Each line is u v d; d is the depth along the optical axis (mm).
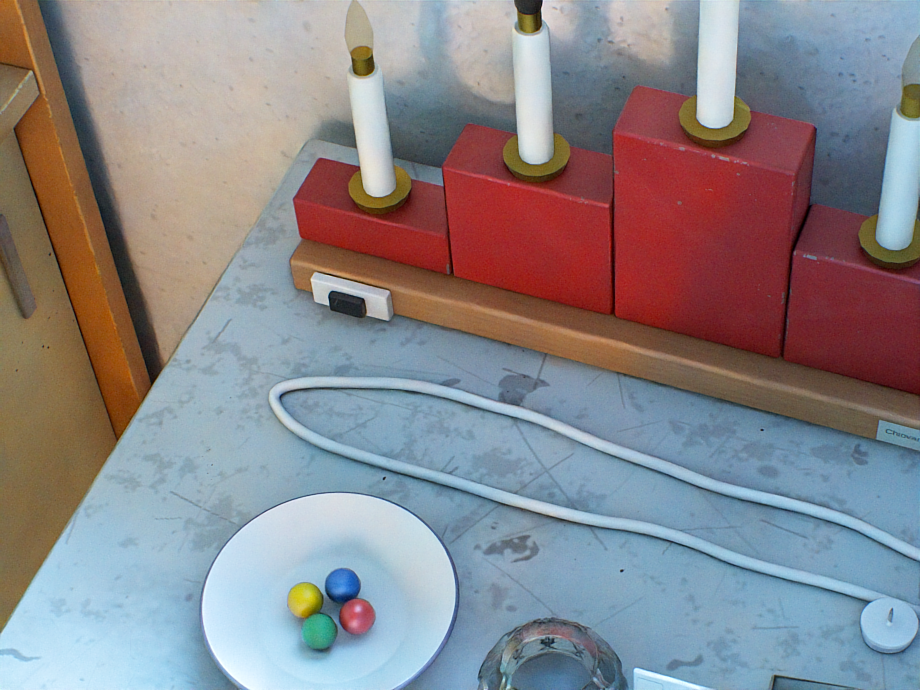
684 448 871
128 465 882
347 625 801
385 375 906
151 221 1157
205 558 848
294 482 871
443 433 884
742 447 870
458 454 876
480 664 808
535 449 875
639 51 908
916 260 802
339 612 805
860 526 835
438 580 811
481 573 836
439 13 937
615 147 804
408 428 886
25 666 819
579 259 867
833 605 817
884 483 854
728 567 831
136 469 880
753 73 893
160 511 865
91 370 1233
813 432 873
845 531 839
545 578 833
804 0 848
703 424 879
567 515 847
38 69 1025
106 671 815
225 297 942
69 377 1208
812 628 810
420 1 936
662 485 859
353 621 799
